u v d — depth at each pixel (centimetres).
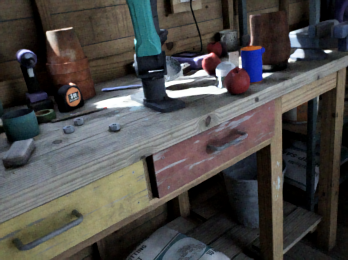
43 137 81.6
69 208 66.5
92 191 68.9
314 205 190.8
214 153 89.9
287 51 110.9
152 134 75.1
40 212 62.9
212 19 168.9
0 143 81.2
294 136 169.5
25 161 68.6
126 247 163.5
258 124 99.3
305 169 188.1
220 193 180.4
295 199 182.0
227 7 167.1
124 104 98.7
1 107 100.9
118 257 145.0
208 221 160.1
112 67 131.7
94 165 66.6
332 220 152.9
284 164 150.5
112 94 110.8
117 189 72.7
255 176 166.4
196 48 156.5
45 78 116.7
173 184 82.8
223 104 88.2
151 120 83.5
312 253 158.2
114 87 119.2
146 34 84.6
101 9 130.9
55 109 102.5
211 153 89.1
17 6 112.5
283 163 151.9
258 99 95.0
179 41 149.5
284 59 111.6
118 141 73.7
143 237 169.1
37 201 60.9
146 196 78.2
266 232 124.6
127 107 95.8
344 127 215.6
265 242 126.7
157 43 87.9
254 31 111.3
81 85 106.8
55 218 65.0
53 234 61.2
